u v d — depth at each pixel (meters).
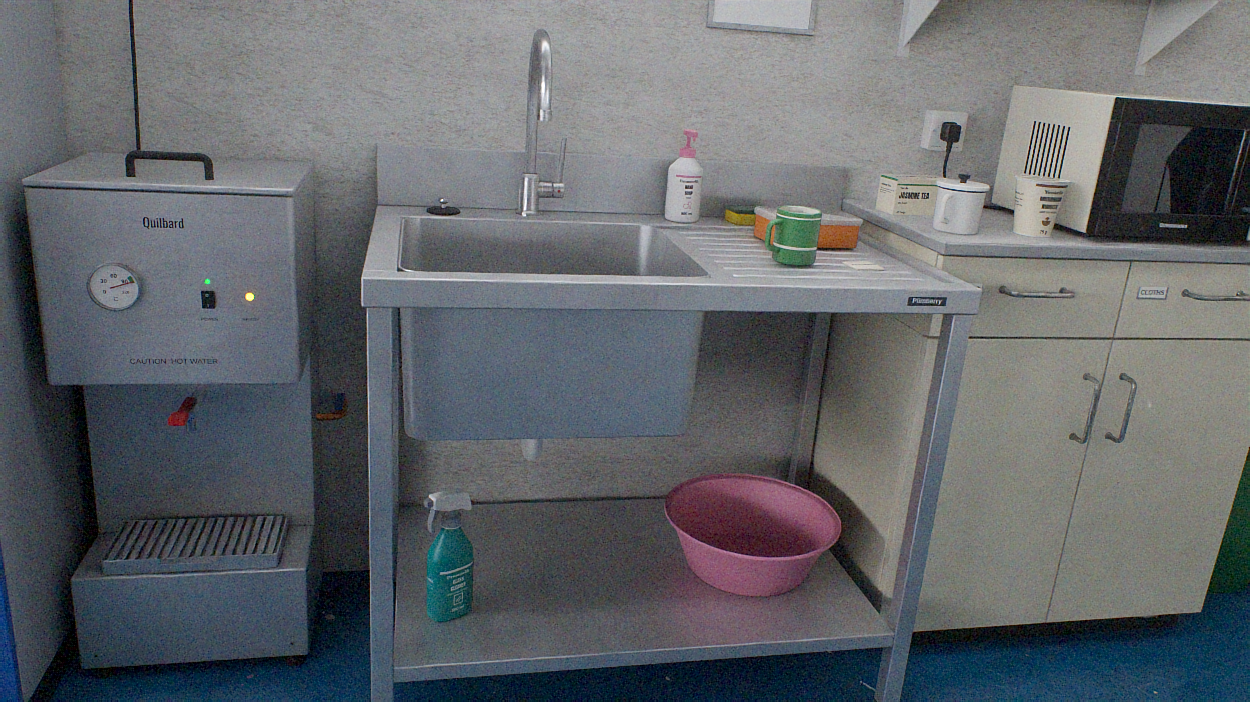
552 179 1.966
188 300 1.584
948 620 1.997
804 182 2.084
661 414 1.597
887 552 1.923
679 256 1.736
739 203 2.068
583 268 1.924
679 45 1.967
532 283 1.424
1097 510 1.988
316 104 1.856
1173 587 2.102
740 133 2.052
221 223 1.557
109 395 1.767
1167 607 2.118
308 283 1.794
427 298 1.397
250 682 1.795
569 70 1.936
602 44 1.934
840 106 2.080
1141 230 1.823
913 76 2.094
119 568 1.711
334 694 1.781
